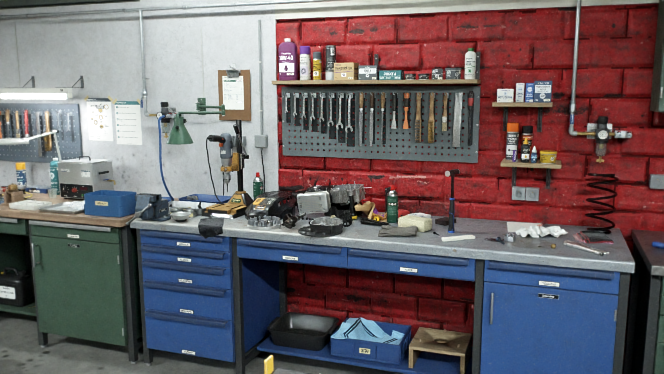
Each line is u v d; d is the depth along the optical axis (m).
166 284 3.404
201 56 3.885
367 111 3.553
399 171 3.577
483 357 2.876
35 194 4.249
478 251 2.792
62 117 4.310
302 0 3.533
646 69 3.068
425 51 3.412
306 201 3.413
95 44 4.143
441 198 3.516
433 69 3.307
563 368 2.759
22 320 4.315
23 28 4.327
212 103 3.912
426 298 3.656
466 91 3.346
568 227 3.223
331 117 3.594
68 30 4.200
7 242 4.420
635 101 3.099
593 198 3.041
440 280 3.601
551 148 3.268
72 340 3.971
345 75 3.441
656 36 2.999
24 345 3.894
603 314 2.663
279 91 3.749
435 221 3.308
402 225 3.180
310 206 3.413
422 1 3.369
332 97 3.582
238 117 3.855
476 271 2.845
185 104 3.980
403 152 3.545
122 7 4.025
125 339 3.590
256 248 3.199
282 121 3.743
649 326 2.620
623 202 3.192
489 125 3.369
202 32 3.856
